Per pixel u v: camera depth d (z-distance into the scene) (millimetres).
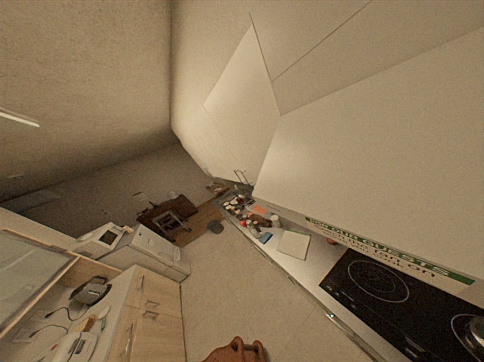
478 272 99
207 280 1650
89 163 1923
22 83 458
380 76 183
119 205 3022
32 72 436
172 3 395
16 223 1179
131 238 1399
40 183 1964
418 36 148
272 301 1215
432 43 145
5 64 387
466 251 105
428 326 455
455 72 131
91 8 342
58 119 715
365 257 707
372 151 170
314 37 206
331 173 205
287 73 267
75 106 668
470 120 117
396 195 143
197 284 1649
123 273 1299
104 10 355
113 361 719
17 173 1240
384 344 456
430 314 476
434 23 138
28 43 361
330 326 956
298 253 857
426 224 123
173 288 1537
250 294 1333
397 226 137
